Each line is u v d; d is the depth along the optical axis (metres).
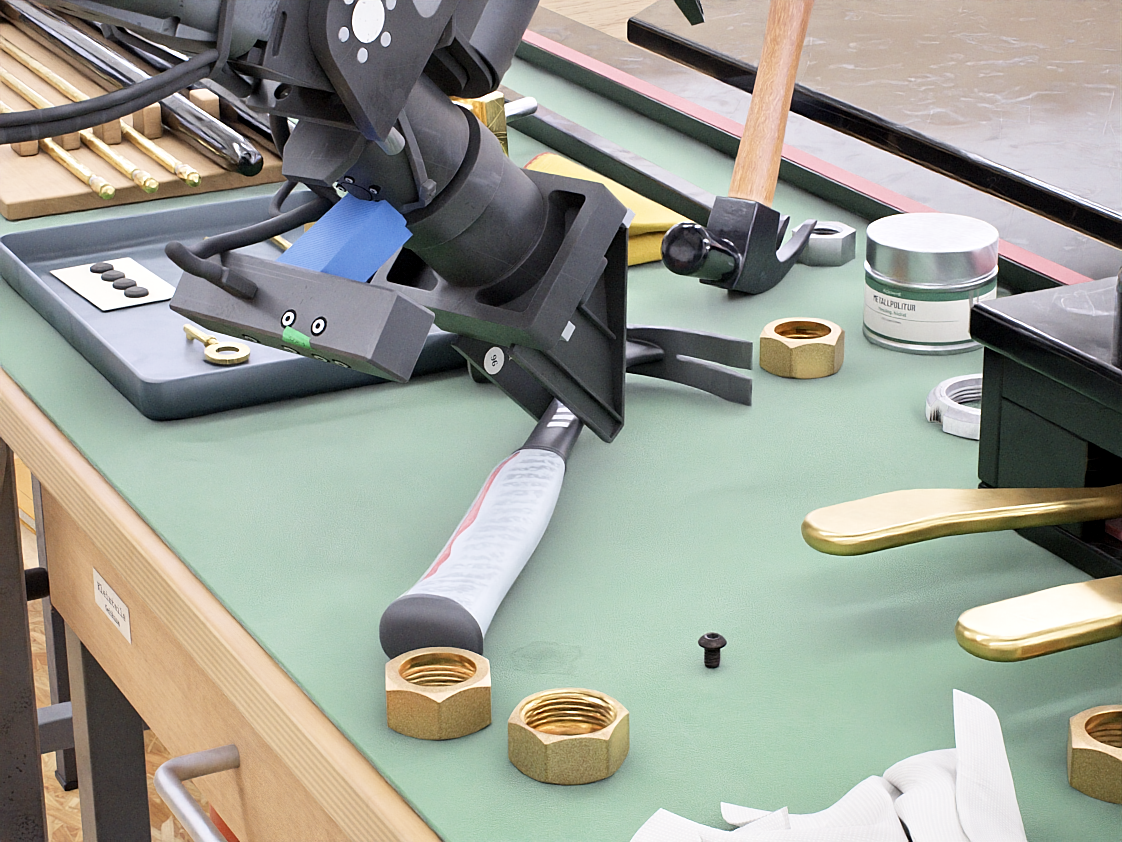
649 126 1.712
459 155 1.080
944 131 1.726
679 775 0.916
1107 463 1.056
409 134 1.056
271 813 1.070
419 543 1.101
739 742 0.938
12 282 1.404
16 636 1.507
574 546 1.097
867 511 1.021
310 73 1.000
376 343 1.020
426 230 1.090
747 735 0.942
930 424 1.220
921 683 0.978
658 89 1.717
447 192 1.085
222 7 0.955
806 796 0.901
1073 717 0.914
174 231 1.478
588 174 1.529
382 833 0.902
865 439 1.204
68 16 1.930
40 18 1.873
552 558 1.086
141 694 1.215
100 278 1.417
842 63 1.900
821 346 1.272
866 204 1.494
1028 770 0.917
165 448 1.202
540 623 1.029
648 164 1.575
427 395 1.262
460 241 1.101
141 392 1.227
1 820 1.547
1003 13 2.044
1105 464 1.056
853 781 0.911
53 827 2.445
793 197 1.561
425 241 1.097
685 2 1.207
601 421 1.184
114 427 1.227
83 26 1.900
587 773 0.909
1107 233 1.563
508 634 1.020
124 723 1.393
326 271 1.060
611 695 0.972
